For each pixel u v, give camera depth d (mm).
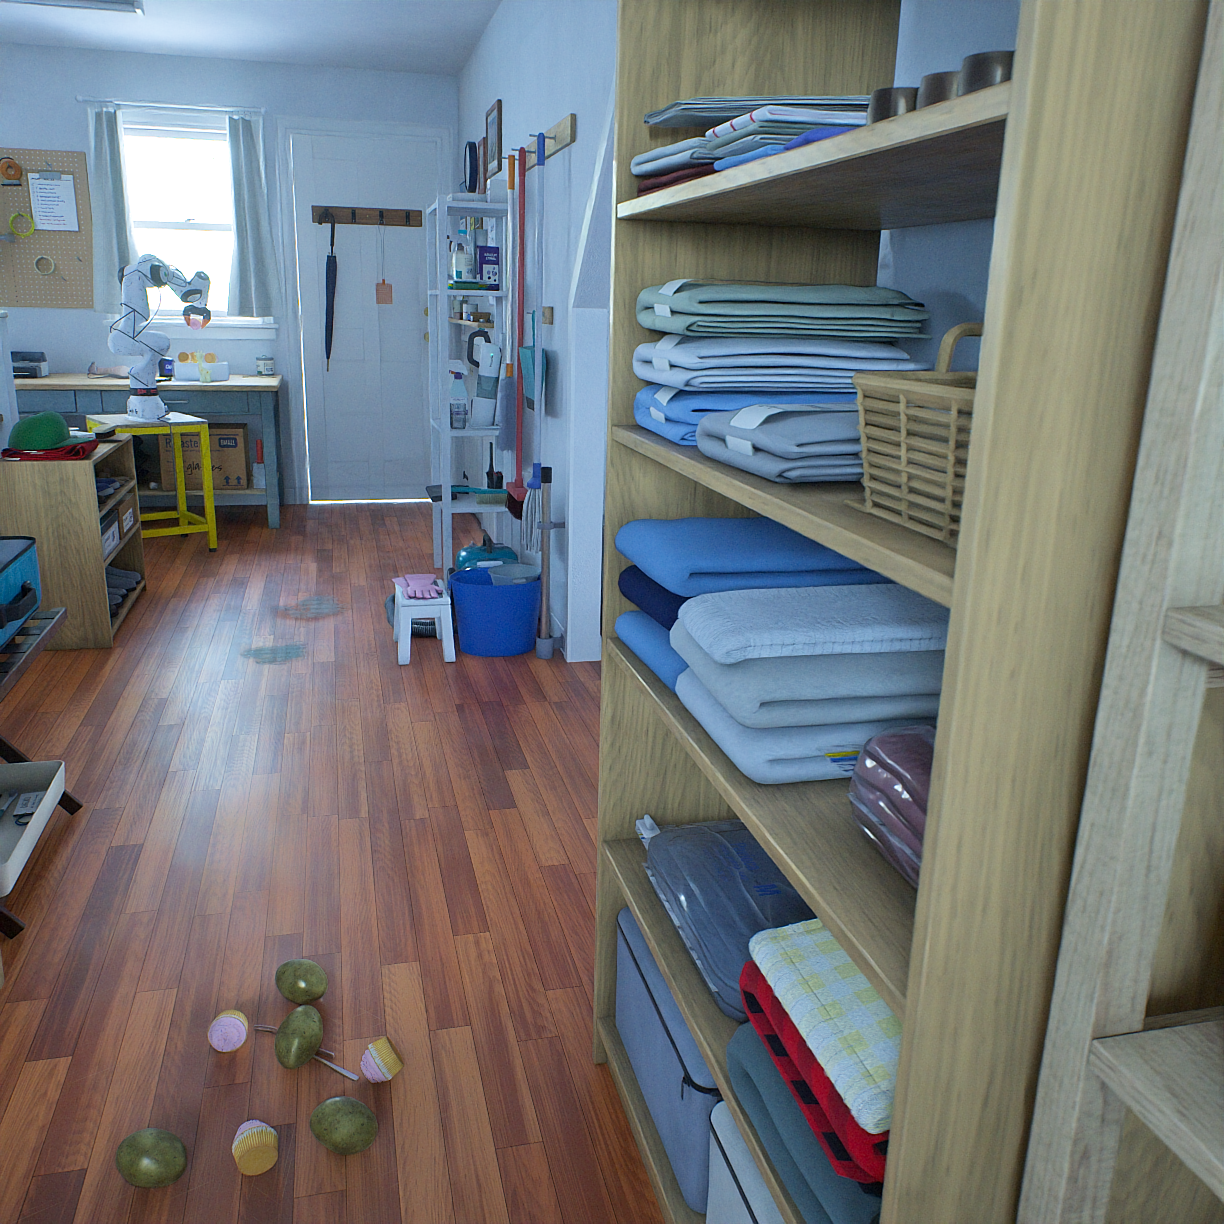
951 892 706
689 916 1348
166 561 4942
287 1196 1481
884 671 1096
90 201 5707
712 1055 1176
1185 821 738
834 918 854
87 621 3690
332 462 6381
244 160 5693
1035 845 712
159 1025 1819
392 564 4990
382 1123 1616
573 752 2961
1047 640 670
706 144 1148
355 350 6240
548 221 3732
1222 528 577
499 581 3711
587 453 3516
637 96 1359
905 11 1419
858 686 1076
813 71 1402
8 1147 1553
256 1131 1514
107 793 2652
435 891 2251
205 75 5675
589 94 3089
